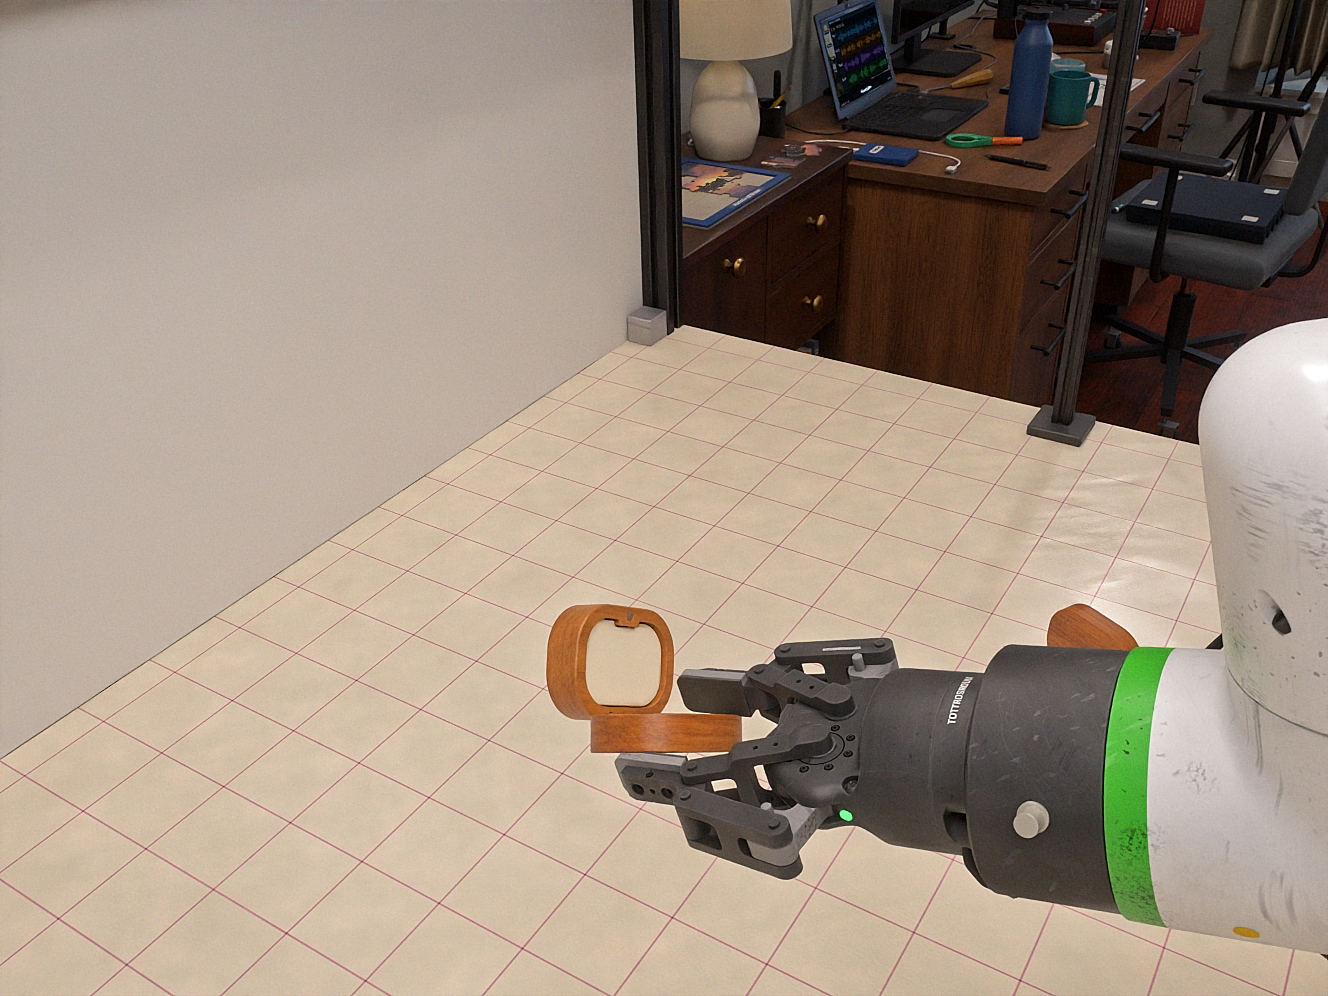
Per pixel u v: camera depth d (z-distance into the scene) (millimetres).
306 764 951
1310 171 2529
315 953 803
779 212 2116
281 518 1154
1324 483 338
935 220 2406
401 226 1188
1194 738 422
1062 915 816
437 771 942
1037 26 2432
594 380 1504
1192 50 3198
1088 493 1261
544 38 1296
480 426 1380
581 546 1198
